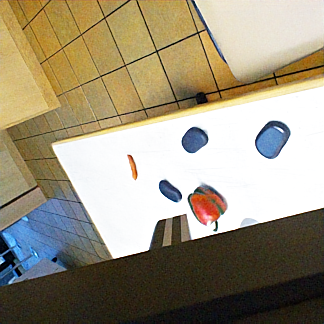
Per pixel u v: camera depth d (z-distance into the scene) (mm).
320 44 671
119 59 1809
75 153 1046
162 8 1438
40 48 2348
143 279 56
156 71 1657
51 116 2794
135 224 1002
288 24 694
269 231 63
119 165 887
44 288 61
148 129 718
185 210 776
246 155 563
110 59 1863
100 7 1710
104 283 58
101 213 1146
